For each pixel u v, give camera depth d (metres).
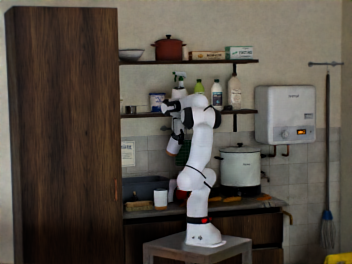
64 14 4.101
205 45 5.006
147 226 4.364
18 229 4.346
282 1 5.152
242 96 5.125
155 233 4.384
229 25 5.047
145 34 4.869
